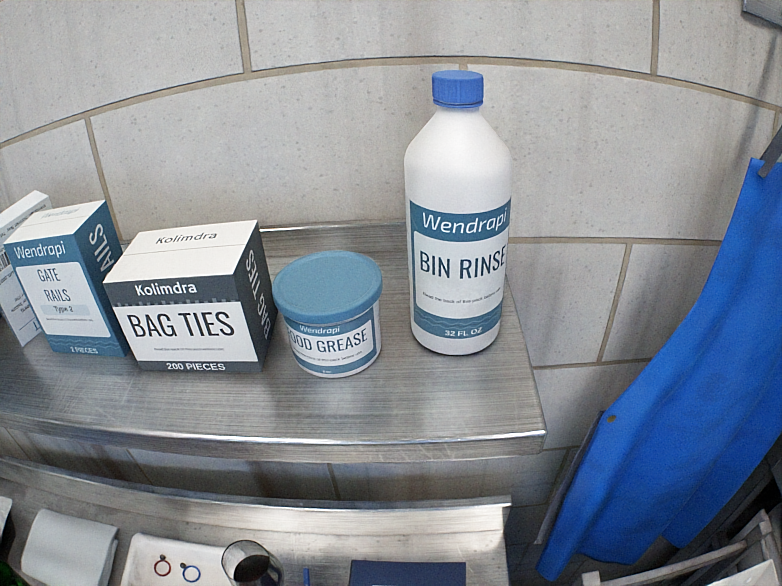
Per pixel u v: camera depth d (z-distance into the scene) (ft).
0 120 1.378
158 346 1.278
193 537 2.660
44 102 1.369
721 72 1.281
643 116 1.441
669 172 1.565
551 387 2.268
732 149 1.468
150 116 1.464
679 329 1.597
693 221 1.685
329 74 1.409
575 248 1.792
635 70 1.338
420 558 2.562
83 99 1.389
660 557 4.053
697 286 1.884
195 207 1.699
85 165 1.560
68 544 2.402
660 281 1.874
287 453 1.176
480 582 2.403
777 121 1.352
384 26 1.309
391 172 1.625
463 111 0.999
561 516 2.432
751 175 1.164
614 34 1.267
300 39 1.331
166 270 1.160
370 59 1.379
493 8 1.256
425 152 1.040
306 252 1.777
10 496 2.705
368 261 1.306
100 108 1.422
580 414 2.403
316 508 2.517
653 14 1.195
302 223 1.735
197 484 2.919
